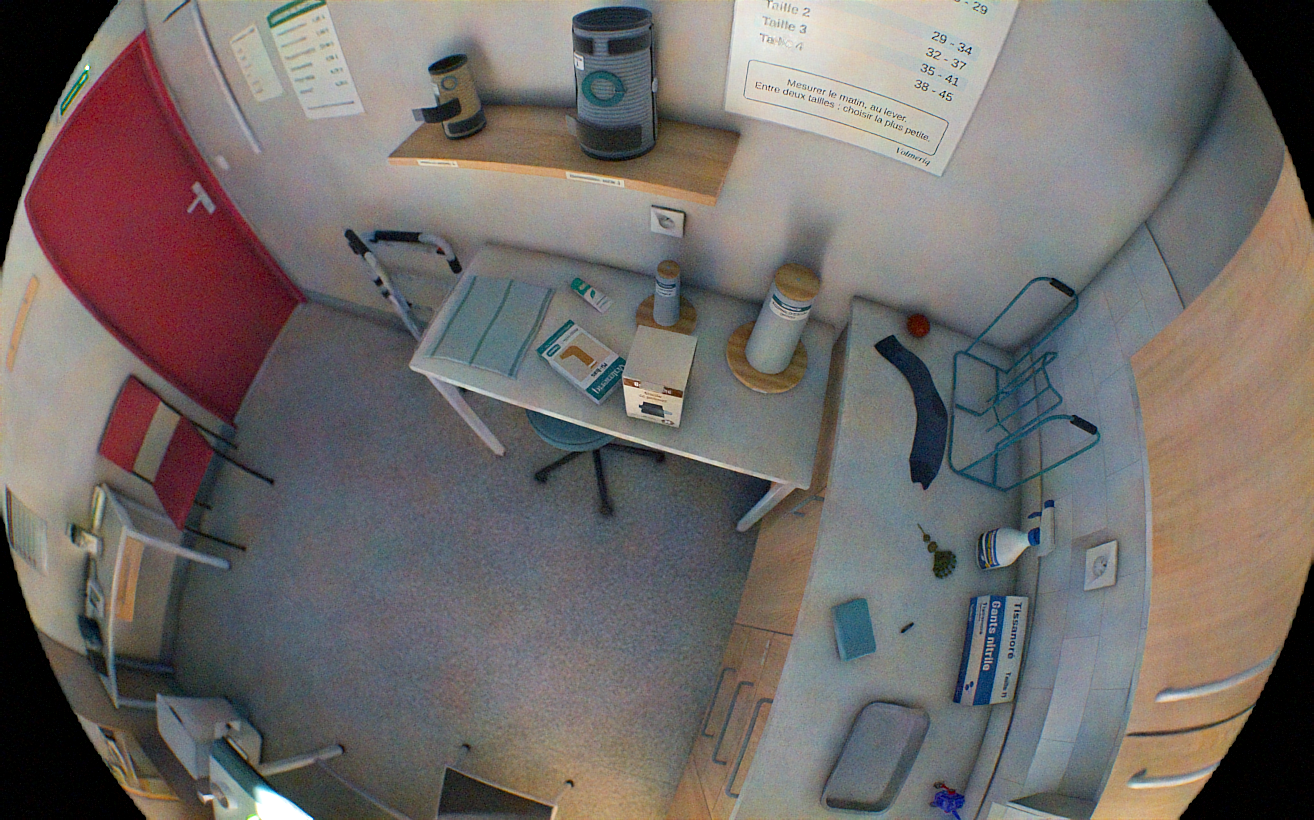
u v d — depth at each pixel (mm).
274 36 615
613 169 701
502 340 1129
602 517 1685
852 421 899
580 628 1494
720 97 710
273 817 483
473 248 1343
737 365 1094
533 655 1438
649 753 1281
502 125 778
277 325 2005
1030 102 467
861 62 553
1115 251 590
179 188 1046
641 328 924
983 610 665
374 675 1332
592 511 1694
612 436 1289
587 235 1159
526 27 644
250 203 1393
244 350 1790
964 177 661
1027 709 512
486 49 698
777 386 1071
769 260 1049
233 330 1678
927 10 423
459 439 1806
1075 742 344
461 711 1311
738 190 895
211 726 801
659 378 874
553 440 1258
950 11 406
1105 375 613
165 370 1249
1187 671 113
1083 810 196
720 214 970
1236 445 141
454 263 1294
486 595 1530
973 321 964
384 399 1878
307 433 1784
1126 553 443
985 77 473
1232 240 235
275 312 1964
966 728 595
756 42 585
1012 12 349
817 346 1144
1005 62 434
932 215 768
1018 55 410
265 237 1648
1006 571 744
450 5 601
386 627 1432
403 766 1160
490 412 1865
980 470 849
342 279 1816
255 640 1296
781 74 626
